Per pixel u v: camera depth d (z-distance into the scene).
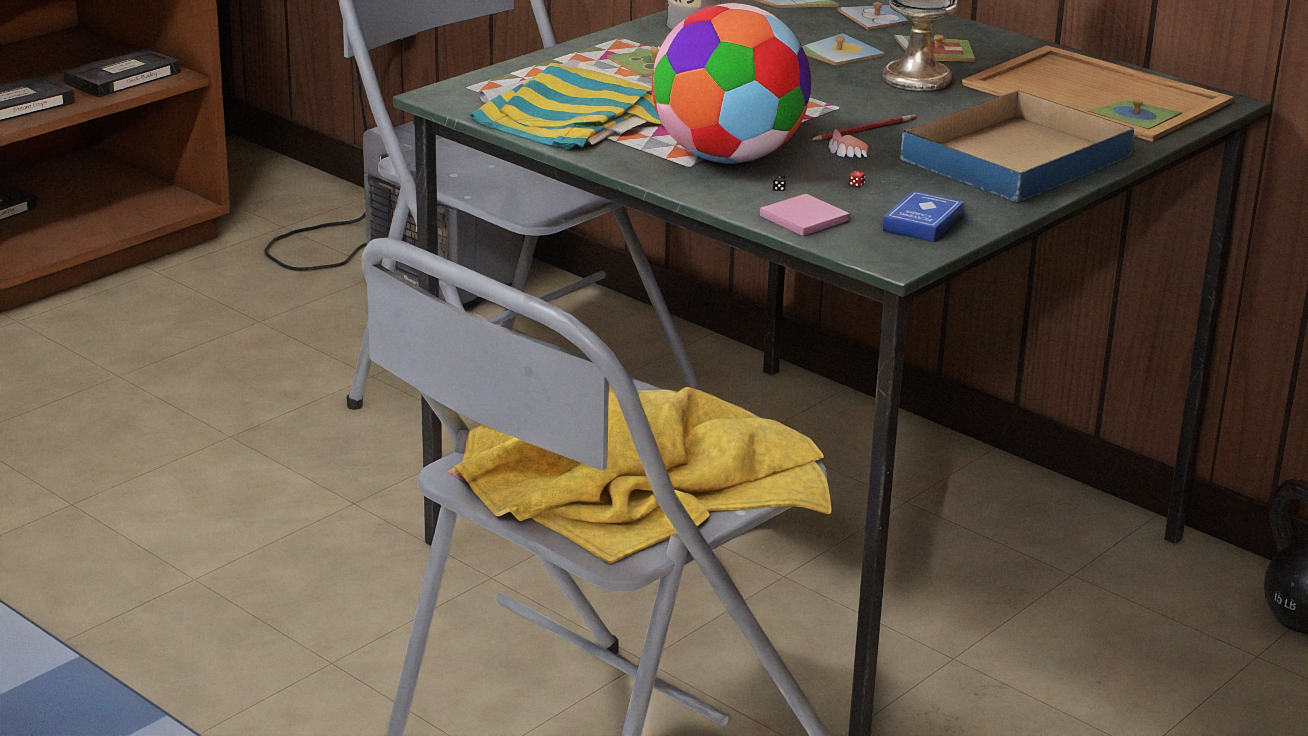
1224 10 3.081
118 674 2.977
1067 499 3.464
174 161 4.295
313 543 3.290
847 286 2.570
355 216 4.402
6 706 2.895
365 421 3.635
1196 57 3.135
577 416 2.250
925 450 3.595
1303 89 3.038
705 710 2.592
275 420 3.630
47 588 3.162
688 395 2.613
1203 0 3.098
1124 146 2.819
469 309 4.029
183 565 3.226
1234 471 3.319
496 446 2.602
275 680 2.973
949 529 3.373
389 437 3.588
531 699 2.949
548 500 2.445
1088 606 3.189
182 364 3.803
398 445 3.565
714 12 2.710
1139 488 3.437
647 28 3.264
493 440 2.602
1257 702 2.986
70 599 3.138
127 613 3.109
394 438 3.586
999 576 3.256
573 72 2.957
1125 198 3.293
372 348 2.458
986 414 3.600
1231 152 3.064
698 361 3.864
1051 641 3.105
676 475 2.505
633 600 3.173
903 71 3.059
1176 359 3.325
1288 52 3.035
